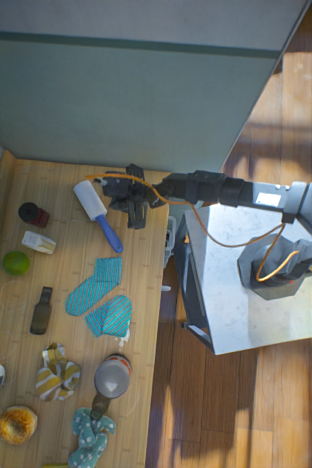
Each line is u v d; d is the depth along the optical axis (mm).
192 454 1374
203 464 1366
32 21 367
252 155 1626
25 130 628
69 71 444
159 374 1438
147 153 673
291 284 760
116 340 677
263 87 434
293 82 1699
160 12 338
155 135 595
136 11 340
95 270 700
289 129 1649
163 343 1463
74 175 749
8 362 673
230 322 755
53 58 422
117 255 711
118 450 637
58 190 743
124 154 690
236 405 1407
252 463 1363
